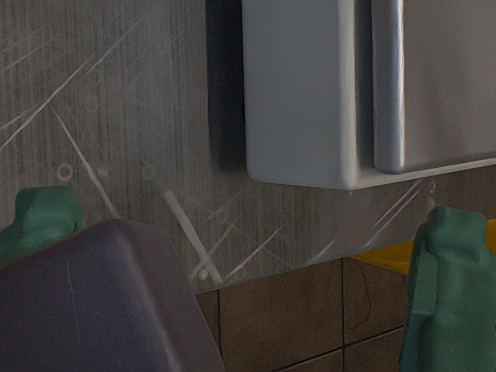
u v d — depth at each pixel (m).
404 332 0.240
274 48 0.330
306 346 1.680
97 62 0.317
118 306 0.110
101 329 0.110
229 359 1.551
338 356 1.744
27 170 0.301
